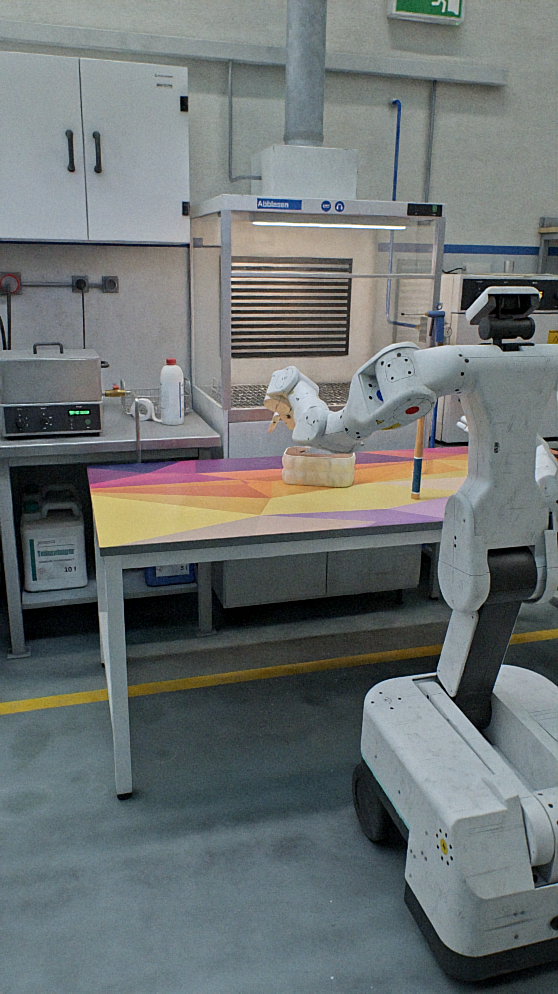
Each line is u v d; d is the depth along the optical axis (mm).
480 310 1593
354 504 2172
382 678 2676
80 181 2725
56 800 2043
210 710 2467
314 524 1998
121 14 2857
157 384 3295
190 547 1876
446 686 1853
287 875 1805
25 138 2638
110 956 1586
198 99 3015
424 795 1547
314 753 2258
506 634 1746
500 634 1740
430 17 3124
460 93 3300
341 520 2033
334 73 3131
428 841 1540
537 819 1473
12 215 2695
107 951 1598
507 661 2806
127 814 1996
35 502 2874
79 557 2886
